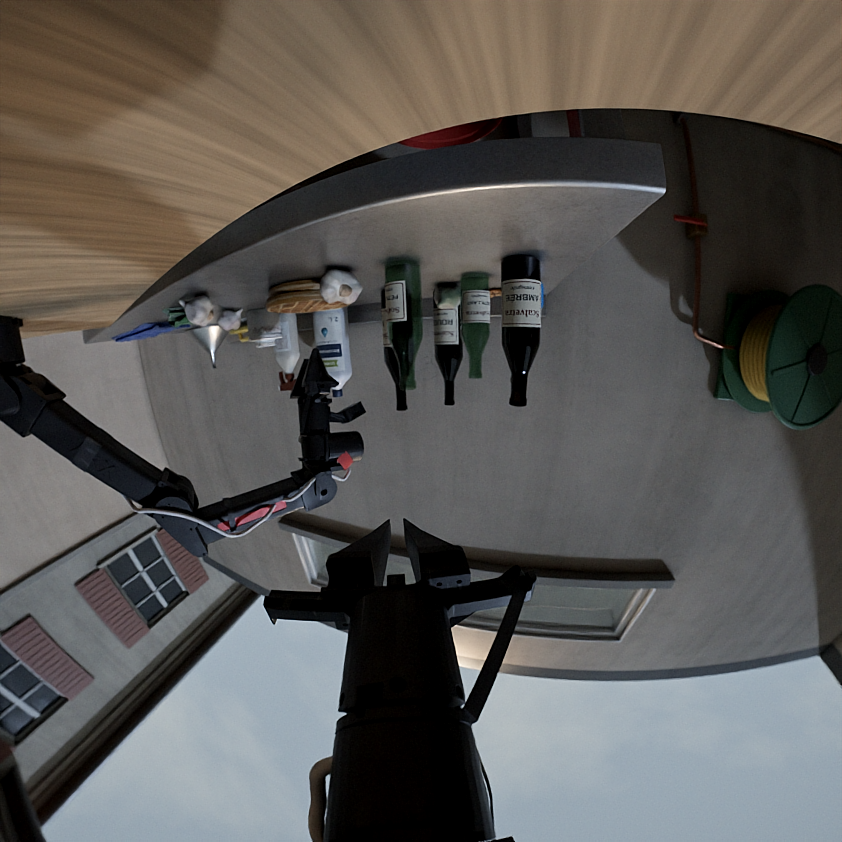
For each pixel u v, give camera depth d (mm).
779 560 570
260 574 1672
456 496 942
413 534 181
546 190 155
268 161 97
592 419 722
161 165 73
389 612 111
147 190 85
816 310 267
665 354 596
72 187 55
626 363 643
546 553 904
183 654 3265
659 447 672
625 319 610
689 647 819
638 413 669
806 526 498
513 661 1177
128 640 2457
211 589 4285
